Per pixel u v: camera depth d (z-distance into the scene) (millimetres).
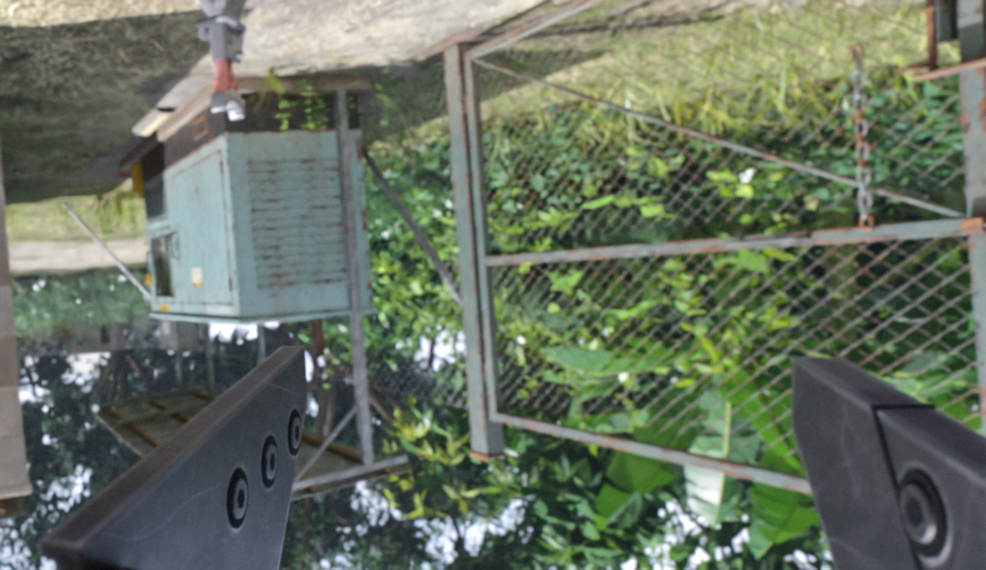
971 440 66
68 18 2572
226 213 3591
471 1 2708
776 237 1977
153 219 4875
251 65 3319
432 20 2886
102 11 2530
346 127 3611
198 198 3977
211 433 88
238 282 3525
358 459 3900
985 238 1644
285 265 3571
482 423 3212
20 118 3994
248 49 3080
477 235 3150
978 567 60
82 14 2544
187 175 4130
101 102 3784
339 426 3612
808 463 91
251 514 101
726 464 2201
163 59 3132
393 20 2850
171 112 3976
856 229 1855
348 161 3612
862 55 1810
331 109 3642
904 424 70
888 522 73
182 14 2617
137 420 5750
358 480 3653
